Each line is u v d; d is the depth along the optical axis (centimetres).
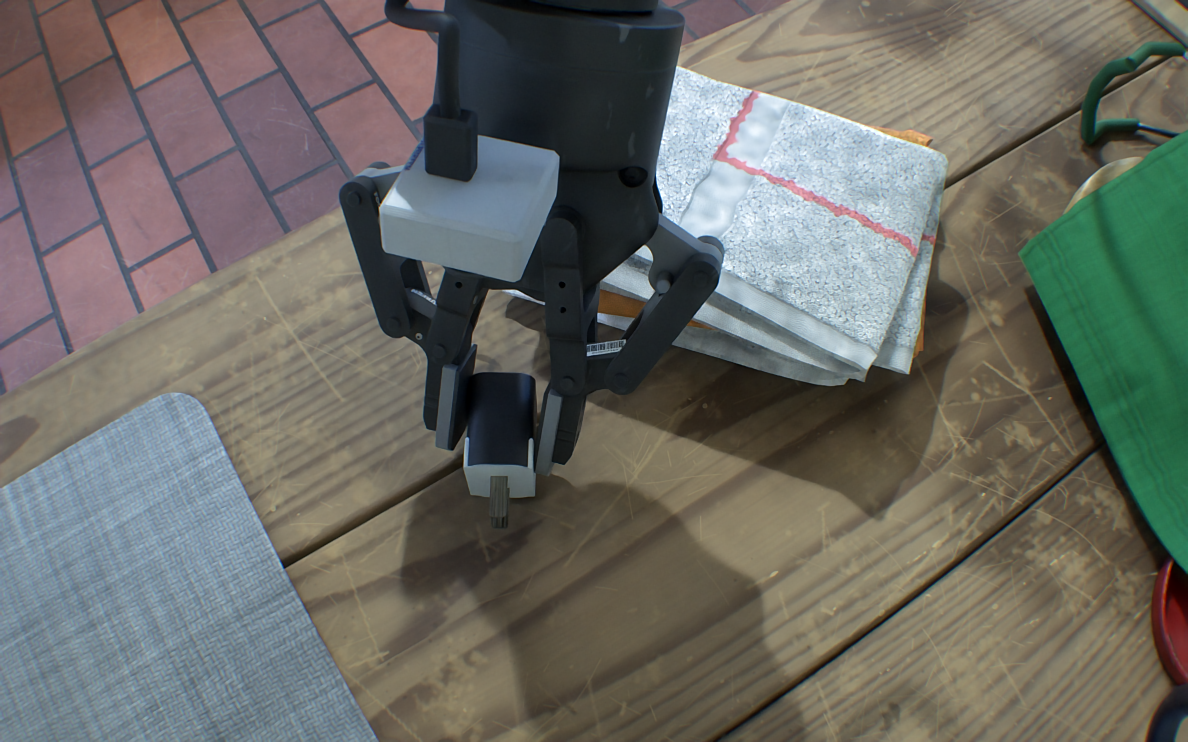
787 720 34.8
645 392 40.7
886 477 39.1
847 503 38.6
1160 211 39.8
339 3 171.1
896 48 50.3
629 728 34.6
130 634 35.4
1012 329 42.4
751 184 40.2
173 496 38.1
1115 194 41.1
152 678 34.7
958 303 42.9
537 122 27.6
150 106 160.0
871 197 39.8
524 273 32.9
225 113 158.9
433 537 37.8
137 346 41.4
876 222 39.3
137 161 154.3
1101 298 39.8
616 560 37.5
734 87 42.6
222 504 38.0
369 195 32.5
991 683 35.3
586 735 34.5
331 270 43.2
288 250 43.7
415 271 35.8
